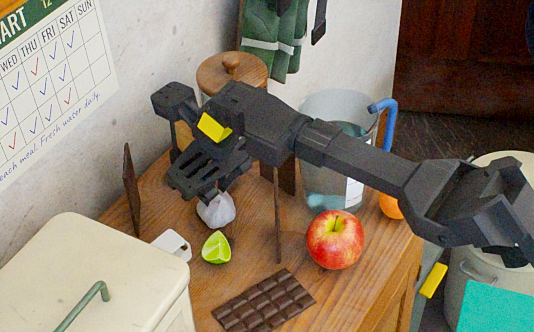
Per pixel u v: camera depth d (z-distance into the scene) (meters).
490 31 2.262
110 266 0.828
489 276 1.680
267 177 1.158
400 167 0.814
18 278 0.818
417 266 1.293
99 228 0.867
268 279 1.021
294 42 1.368
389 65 2.153
